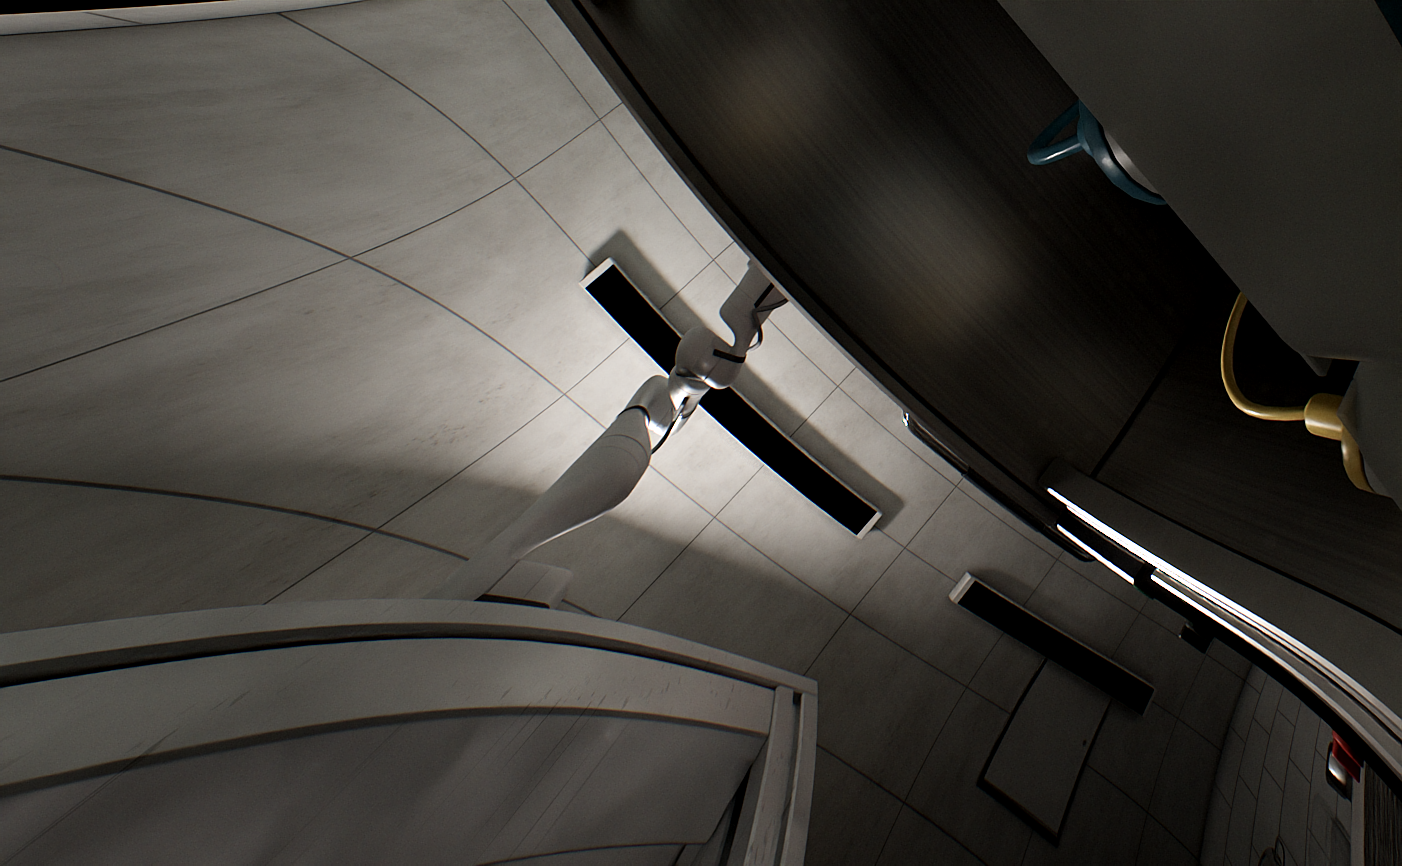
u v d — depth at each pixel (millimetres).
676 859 319
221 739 247
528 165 1293
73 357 1000
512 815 272
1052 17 121
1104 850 1748
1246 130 110
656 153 1520
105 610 984
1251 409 305
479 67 1270
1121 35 113
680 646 333
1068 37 123
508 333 1196
